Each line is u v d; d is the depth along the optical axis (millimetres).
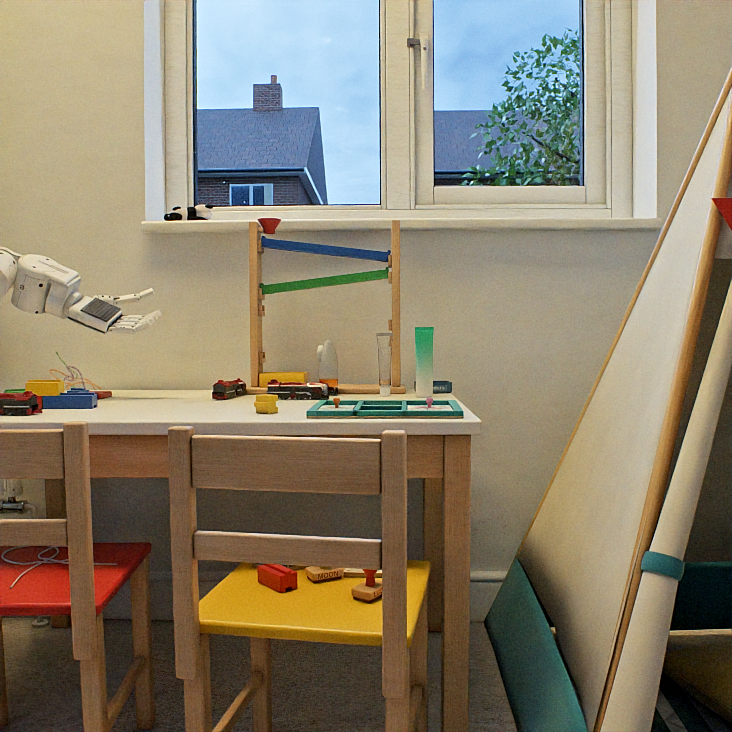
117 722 1241
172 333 1676
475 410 1674
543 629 1209
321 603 952
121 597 1700
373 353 1670
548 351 1663
